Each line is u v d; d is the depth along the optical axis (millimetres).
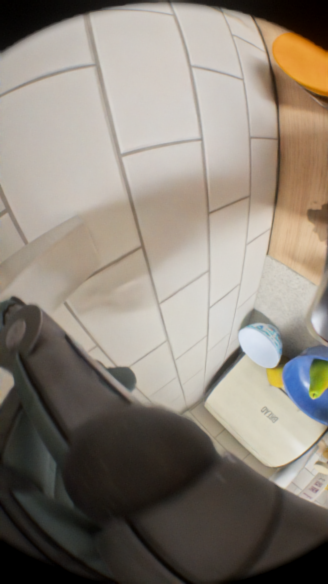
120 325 204
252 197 219
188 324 292
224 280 287
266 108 139
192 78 87
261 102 130
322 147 136
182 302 250
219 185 176
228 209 205
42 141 74
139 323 221
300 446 339
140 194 137
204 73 85
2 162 65
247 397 483
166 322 253
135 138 106
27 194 88
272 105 138
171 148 125
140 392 332
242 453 554
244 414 477
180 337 300
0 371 79
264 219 267
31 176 83
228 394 521
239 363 533
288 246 285
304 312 321
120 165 114
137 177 127
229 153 158
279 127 166
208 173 160
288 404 415
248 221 242
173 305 242
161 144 119
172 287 221
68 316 157
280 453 372
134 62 60
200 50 63
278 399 435
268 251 331
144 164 123
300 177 195
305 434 347
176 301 241
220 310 336
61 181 97
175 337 290
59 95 58
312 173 175
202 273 242
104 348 208
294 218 246
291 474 364
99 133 91
